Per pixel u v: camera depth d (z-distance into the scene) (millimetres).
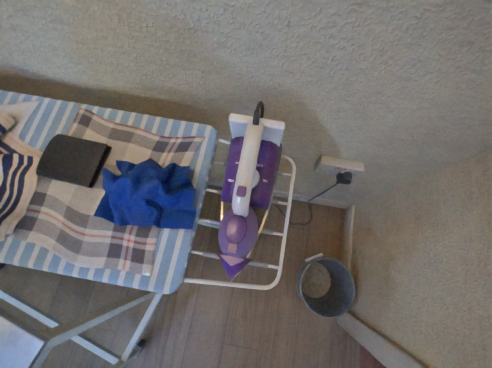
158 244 441
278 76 435
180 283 427
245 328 1182
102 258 431
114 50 446
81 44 446
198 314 1195
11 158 466
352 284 1032
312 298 1206
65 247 434
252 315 1198
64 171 455
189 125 510
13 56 522
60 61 509
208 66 443
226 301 1214
